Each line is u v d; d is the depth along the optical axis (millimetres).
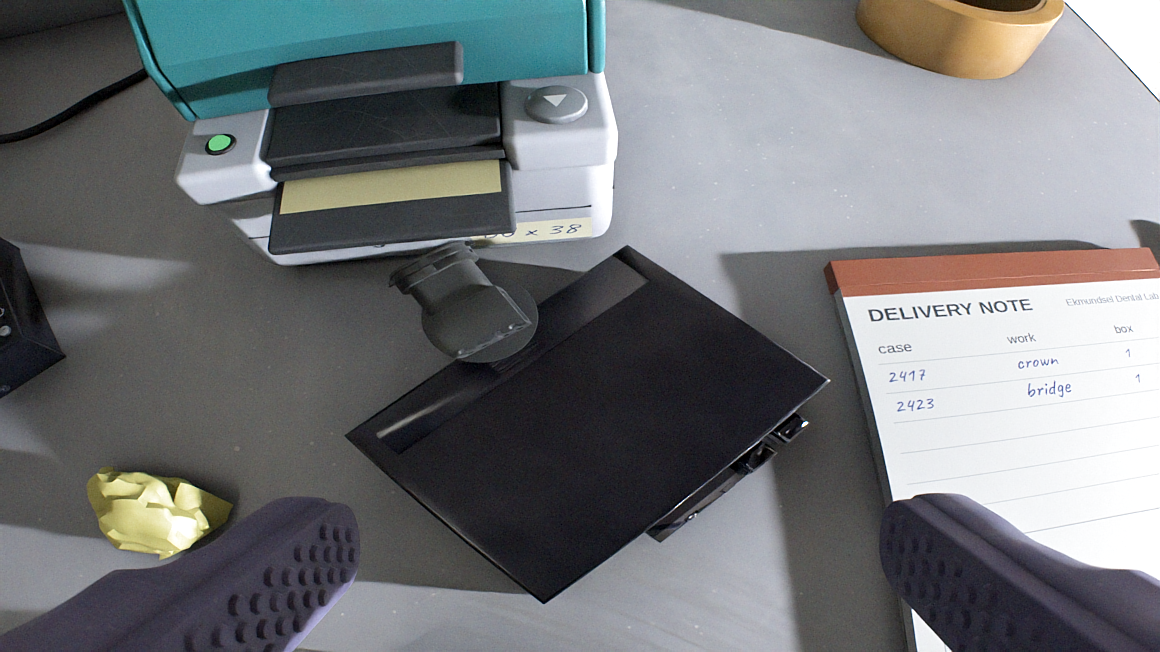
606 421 201
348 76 172
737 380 206
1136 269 247
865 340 235
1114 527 197
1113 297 241
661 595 203
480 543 184
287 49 171
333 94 172
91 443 228
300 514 85
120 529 187
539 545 183
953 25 280
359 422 233
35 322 239
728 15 335
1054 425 216
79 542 208
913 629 186
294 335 249
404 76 171
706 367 209
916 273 247
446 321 185
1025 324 236
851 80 310
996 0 319
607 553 182
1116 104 307
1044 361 228
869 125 295
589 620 199
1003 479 208
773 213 272
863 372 229
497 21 172
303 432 231
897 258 250
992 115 300
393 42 175
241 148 189
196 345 248
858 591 200
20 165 301
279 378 241
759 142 290
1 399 236
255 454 227
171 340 249
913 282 245
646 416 201
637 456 196
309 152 187
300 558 75
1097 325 235
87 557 206
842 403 233
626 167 284
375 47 176
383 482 222
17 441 227
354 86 171
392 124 191
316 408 235
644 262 227
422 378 240
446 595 203
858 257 261
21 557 205
